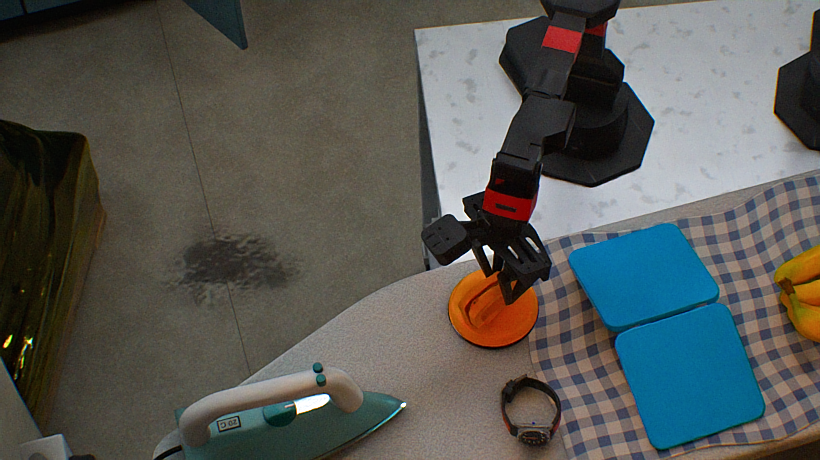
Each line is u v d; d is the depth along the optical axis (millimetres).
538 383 1930
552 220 2272
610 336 1983
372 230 3144
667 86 2404
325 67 3385
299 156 3253
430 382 1957
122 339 3021
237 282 3086
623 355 1918
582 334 1987
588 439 1903
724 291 2015
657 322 1933
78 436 2906
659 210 2276
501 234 1863
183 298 3069
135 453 2883
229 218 3172
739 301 2005
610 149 2321
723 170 2312
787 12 2482
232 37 3295
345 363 1976
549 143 1852
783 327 1981
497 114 2384
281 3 3494
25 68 3416
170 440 1923
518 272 1857
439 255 1819
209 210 3185
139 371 2981
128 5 3509
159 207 3193
